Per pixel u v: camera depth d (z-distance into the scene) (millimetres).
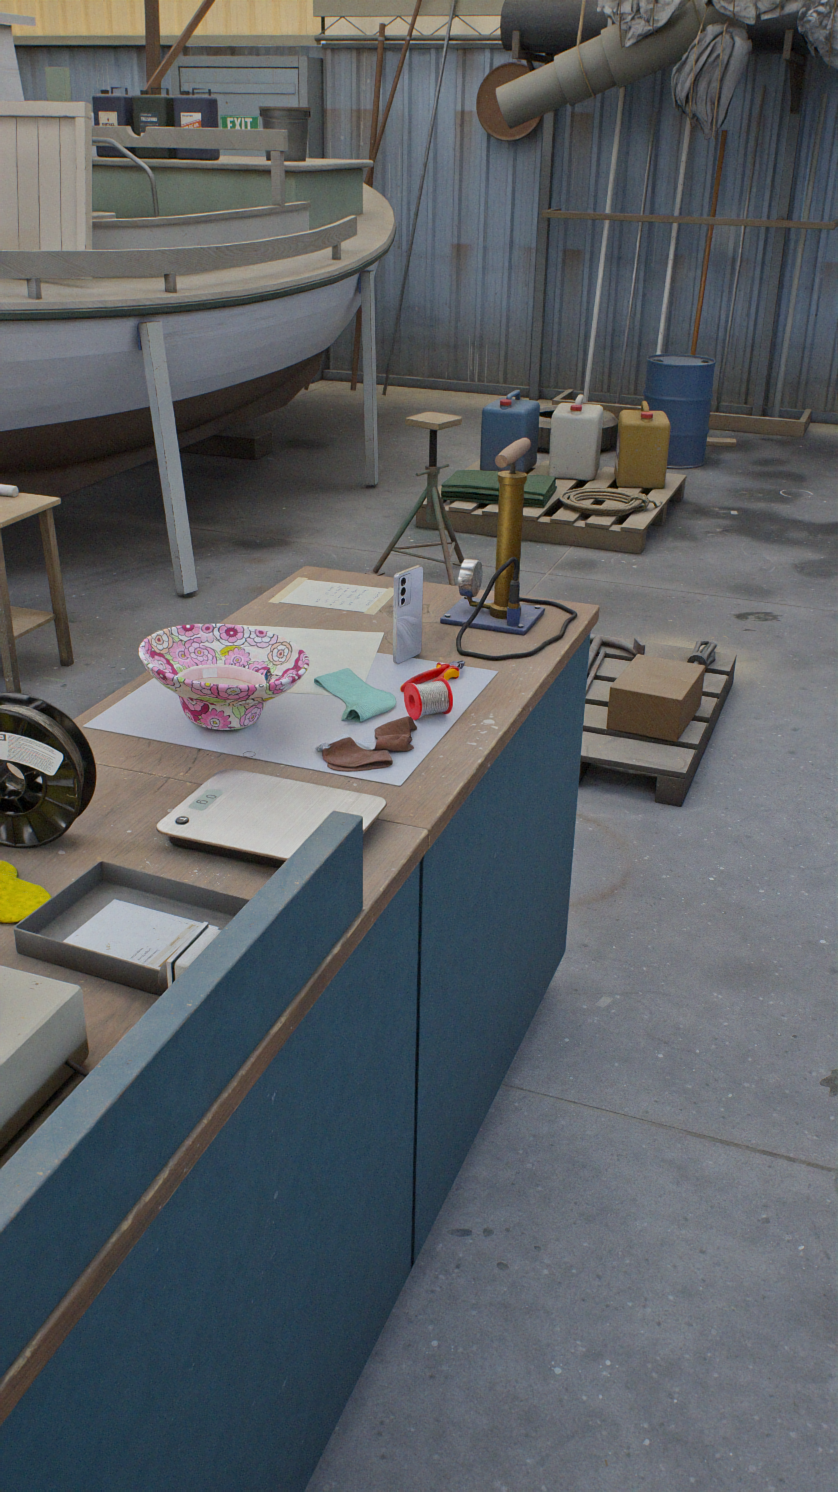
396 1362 2081
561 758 2588
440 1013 2051
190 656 2143
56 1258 1051
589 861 3505
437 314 9469
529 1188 2426
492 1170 2466
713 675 4410
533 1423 1988
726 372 8928
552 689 2411
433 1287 2216
